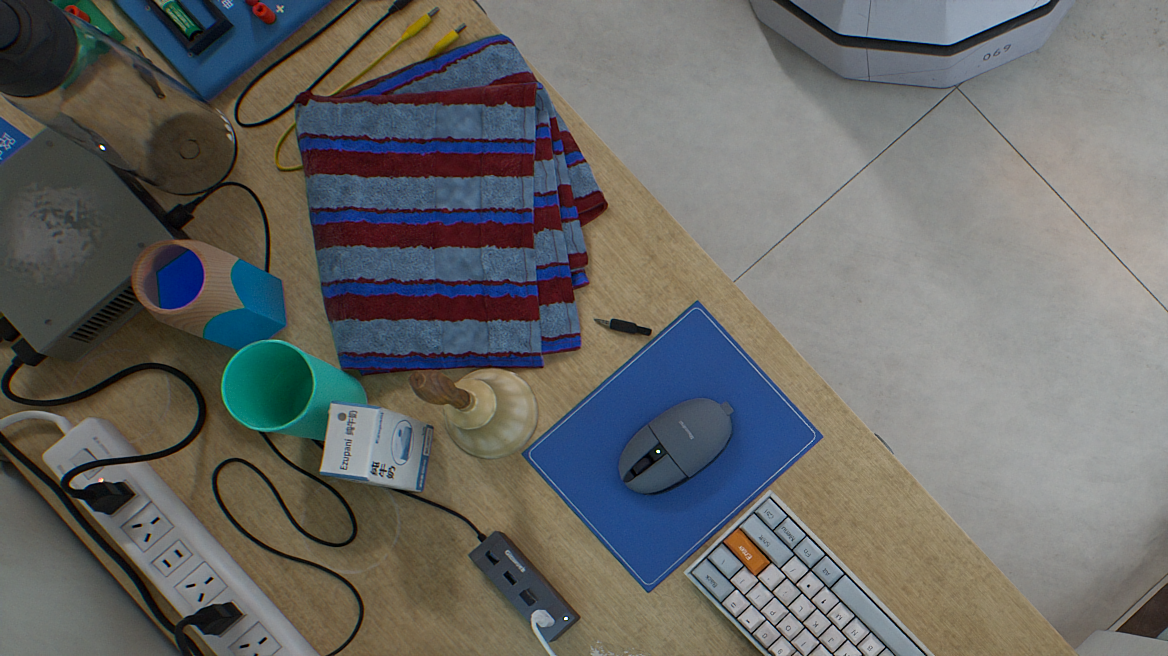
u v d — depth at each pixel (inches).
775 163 70.45
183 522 38.07
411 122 38.83
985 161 70.84
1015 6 63.47
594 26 70.77
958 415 69.62
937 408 69.61
